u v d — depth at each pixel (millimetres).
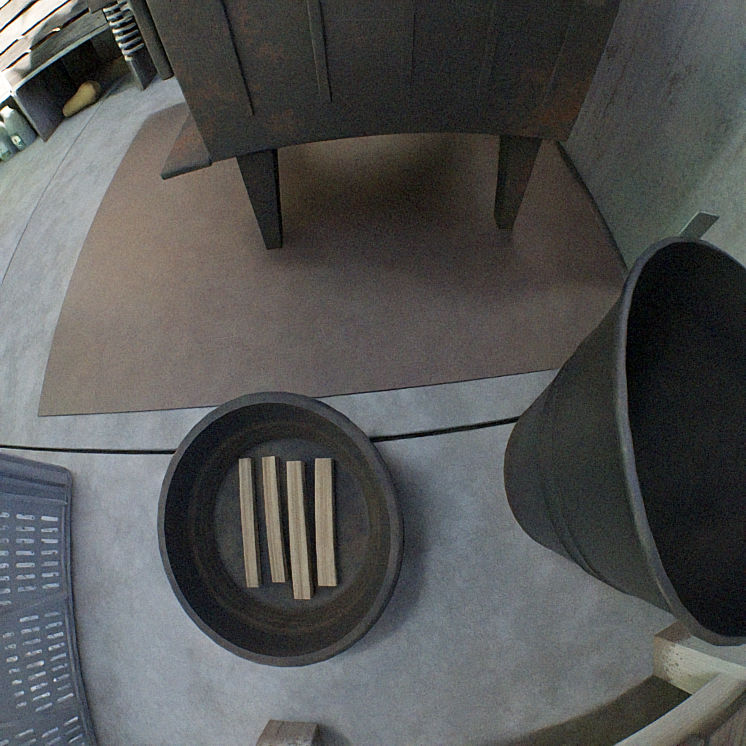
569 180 601
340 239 536
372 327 477
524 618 334
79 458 407
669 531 267
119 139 740
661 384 323
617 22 332
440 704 296
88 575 339
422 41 242
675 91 285
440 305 489
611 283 506
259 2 190
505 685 301
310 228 547
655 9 248
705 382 265
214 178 612
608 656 299
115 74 988
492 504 391
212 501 381
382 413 437
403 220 550
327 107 300
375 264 517
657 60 292
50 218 633
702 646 214
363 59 256
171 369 458
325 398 445
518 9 206
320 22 215
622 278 510
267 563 362
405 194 574
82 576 337
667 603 106
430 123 329
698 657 206
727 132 227
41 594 263
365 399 444
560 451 228
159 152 674
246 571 345
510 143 382
